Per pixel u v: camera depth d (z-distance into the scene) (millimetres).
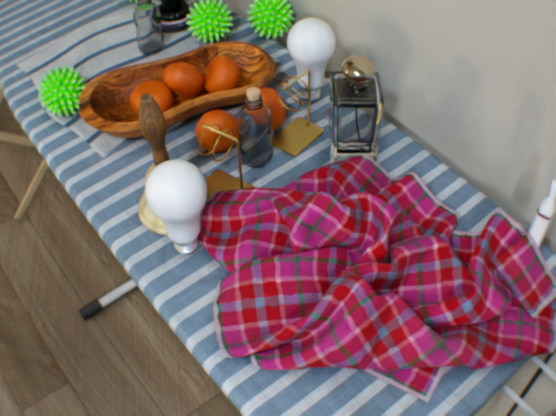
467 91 721
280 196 667
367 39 824
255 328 614
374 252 640
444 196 727
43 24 997
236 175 757
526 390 776
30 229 1849
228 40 934
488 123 718
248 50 848
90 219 727
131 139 803
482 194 730
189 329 625
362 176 728
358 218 652
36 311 1661
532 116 654
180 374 1538
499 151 725
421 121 820
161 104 779
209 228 697
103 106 802
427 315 596
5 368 1544
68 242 1813
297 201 667
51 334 1614
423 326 563
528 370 874
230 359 602
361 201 658
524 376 889
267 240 664
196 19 894
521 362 587
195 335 620
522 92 649
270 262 633
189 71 789
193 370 1545
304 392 577
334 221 648
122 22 981
